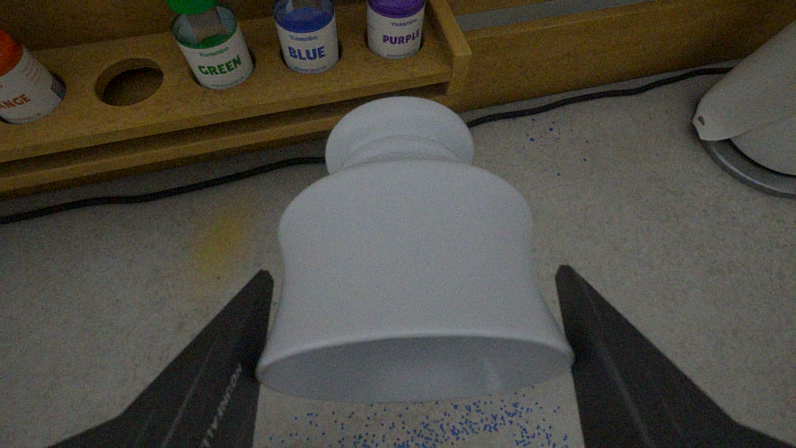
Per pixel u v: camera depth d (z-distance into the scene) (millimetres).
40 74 224
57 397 298
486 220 92
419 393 135
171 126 235
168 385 81
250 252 353
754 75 374
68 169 244
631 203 387
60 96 238
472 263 82
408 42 253
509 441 294
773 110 365
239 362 90
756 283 355
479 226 90
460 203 91
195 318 326
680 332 333
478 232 89
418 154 103
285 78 248
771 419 306
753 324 338
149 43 258
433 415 300
